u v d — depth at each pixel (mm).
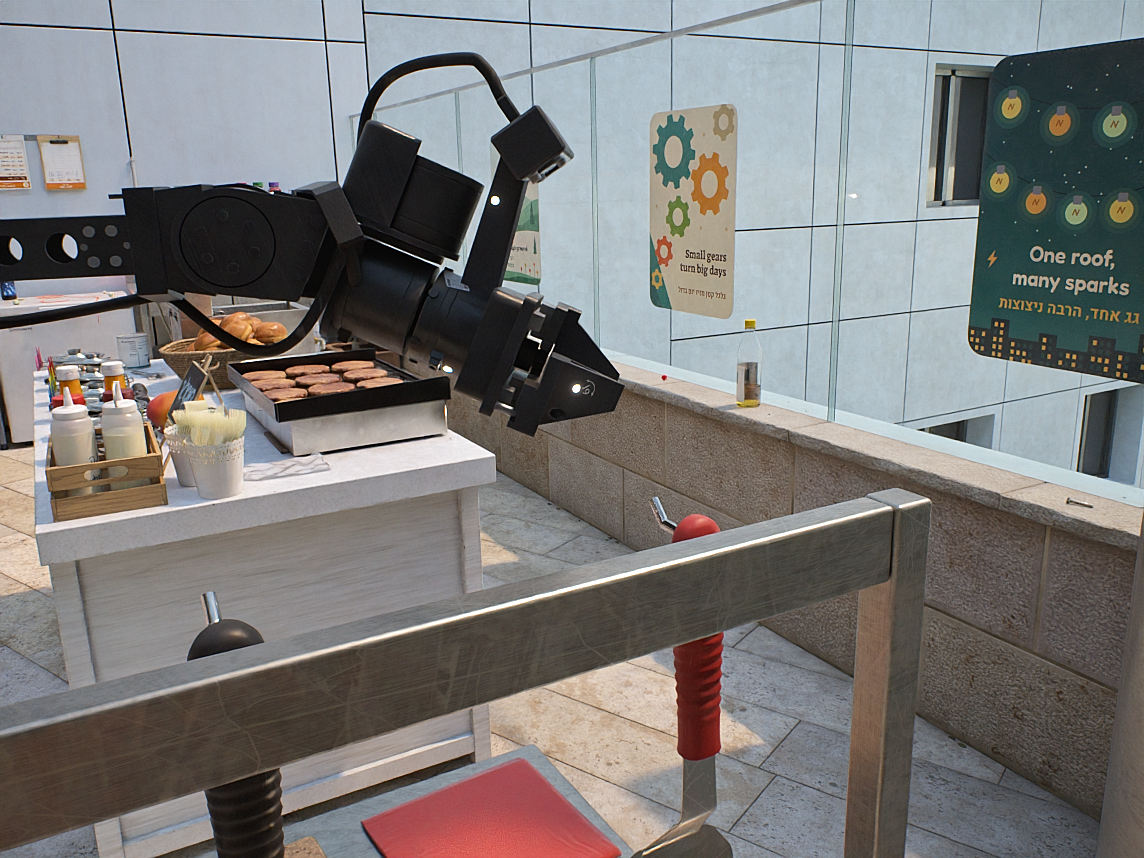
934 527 2405
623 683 2750
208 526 1859
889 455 2514
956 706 2427
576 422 4019
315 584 2074
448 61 513
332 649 321
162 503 1841
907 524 450
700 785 489
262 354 532
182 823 2038
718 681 472
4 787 277
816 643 2871
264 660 313
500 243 530
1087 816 2133
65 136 5794
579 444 4024
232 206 493
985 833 2085
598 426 3860
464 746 2338
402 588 2180
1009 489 2219
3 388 5392
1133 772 1541
